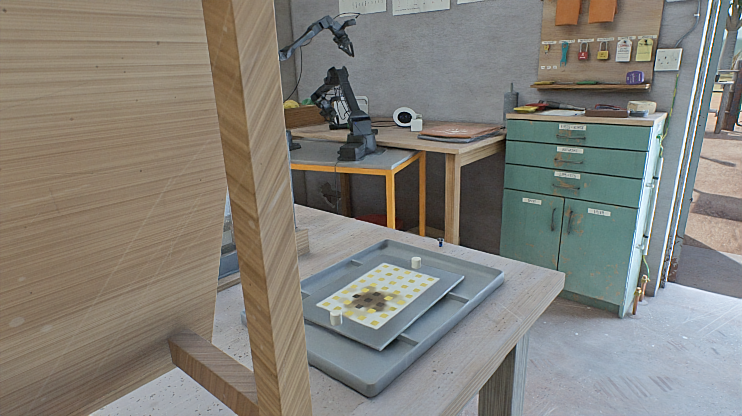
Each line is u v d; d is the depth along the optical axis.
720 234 2.916
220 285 0.553
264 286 0.196
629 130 1.785
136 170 0.218
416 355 0.409
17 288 0.205
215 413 0.359
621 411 1.495
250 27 0.167
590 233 1.989
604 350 1.807
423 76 2.697
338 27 2.162
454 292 0.525
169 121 0.217
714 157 5.041
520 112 2.089
